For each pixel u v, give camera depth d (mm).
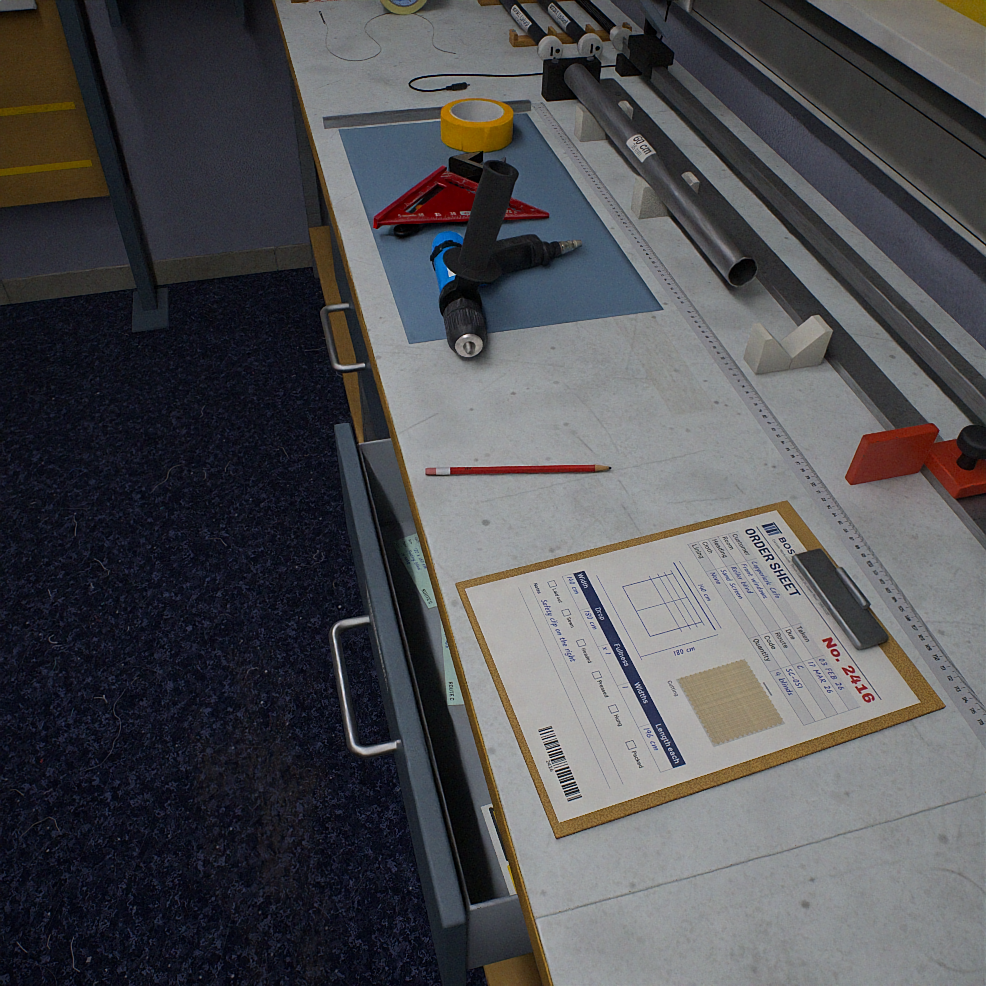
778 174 1289
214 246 2623
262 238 2645
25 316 2529
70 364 2379
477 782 823
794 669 690
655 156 1183
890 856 592
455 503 812
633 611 726
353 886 1446
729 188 1253
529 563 765
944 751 648
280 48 2286
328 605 1842
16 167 2226
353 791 1561
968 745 651
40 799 1532
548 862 586
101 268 2569
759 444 878
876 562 774
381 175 1251
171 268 2625
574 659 692
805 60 1191
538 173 1267
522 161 1292
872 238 1198
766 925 560
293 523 1999
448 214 1142
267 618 1815
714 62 1518
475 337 931
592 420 897
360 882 1450
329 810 1535
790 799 620
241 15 1993
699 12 1439
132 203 2470
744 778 630
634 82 1517
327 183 1234
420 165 1277
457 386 929
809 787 626
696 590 743
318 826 1515
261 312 2565
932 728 661
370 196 1207
